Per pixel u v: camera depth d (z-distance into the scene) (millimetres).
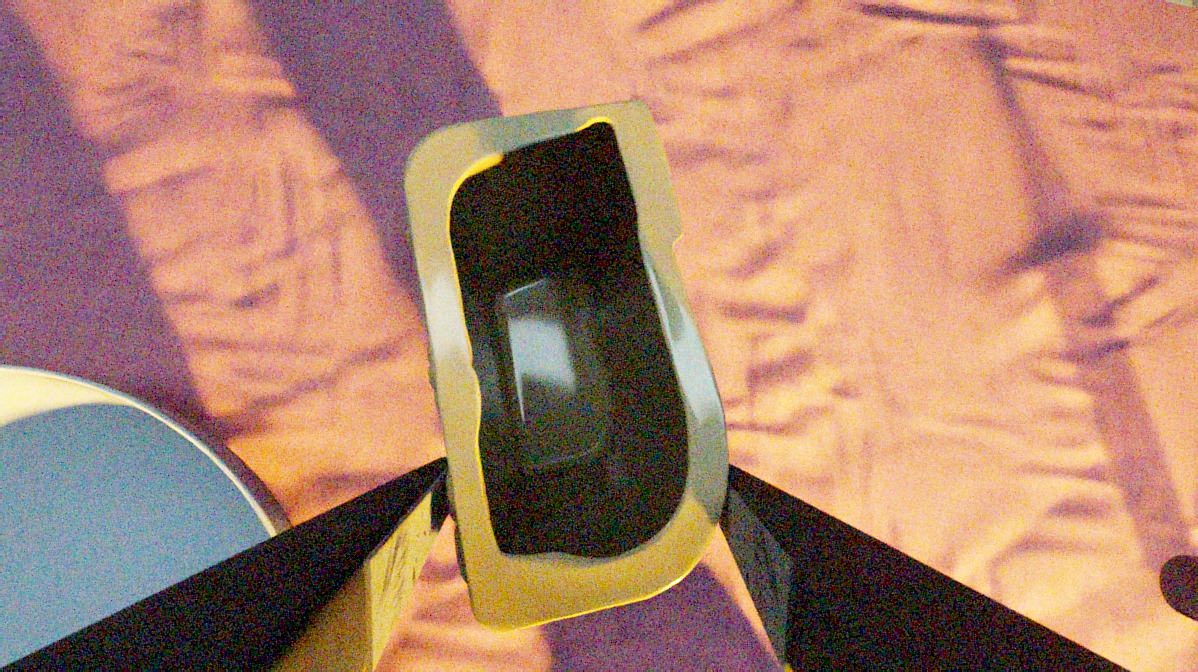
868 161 356
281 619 71
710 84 350
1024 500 339
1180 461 354
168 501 279
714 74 351
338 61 326
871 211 352
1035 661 64
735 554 123
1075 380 353
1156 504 349
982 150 366
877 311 344
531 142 134
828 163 353
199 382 296
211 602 74
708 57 352
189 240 304
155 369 294
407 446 304
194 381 296
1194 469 355
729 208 341
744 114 350
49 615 269
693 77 349
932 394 341
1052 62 380
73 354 291
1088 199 370
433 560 298
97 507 276
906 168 358
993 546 334
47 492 267
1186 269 372
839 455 330
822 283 342
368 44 329
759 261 339
